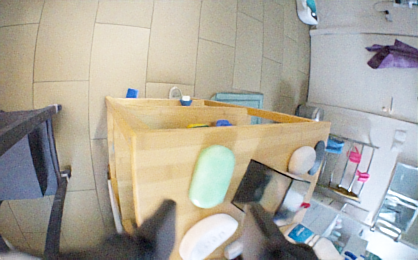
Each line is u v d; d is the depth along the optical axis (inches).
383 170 43.07
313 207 57.22
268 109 59.20
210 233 8.47
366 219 46.22
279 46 56.40
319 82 67.38
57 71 26.41
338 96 60.24
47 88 26.00
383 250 35.25
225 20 42.94
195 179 7.84
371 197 46.15
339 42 55.87
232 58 46.76
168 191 7.75
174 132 7.36
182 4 36.04
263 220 2.59
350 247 19.42
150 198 7.34
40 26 21.99
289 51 60.12
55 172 22.98
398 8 28.44
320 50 64.50
